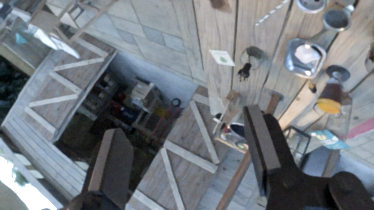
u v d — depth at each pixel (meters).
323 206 0.062
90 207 0.075
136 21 2.579
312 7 0.361
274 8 0.545
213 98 1.376
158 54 3.129
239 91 1.103
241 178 0.824
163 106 5.942
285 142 0.085
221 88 1.186
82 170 3.093
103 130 6.658
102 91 5.564
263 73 0.850
